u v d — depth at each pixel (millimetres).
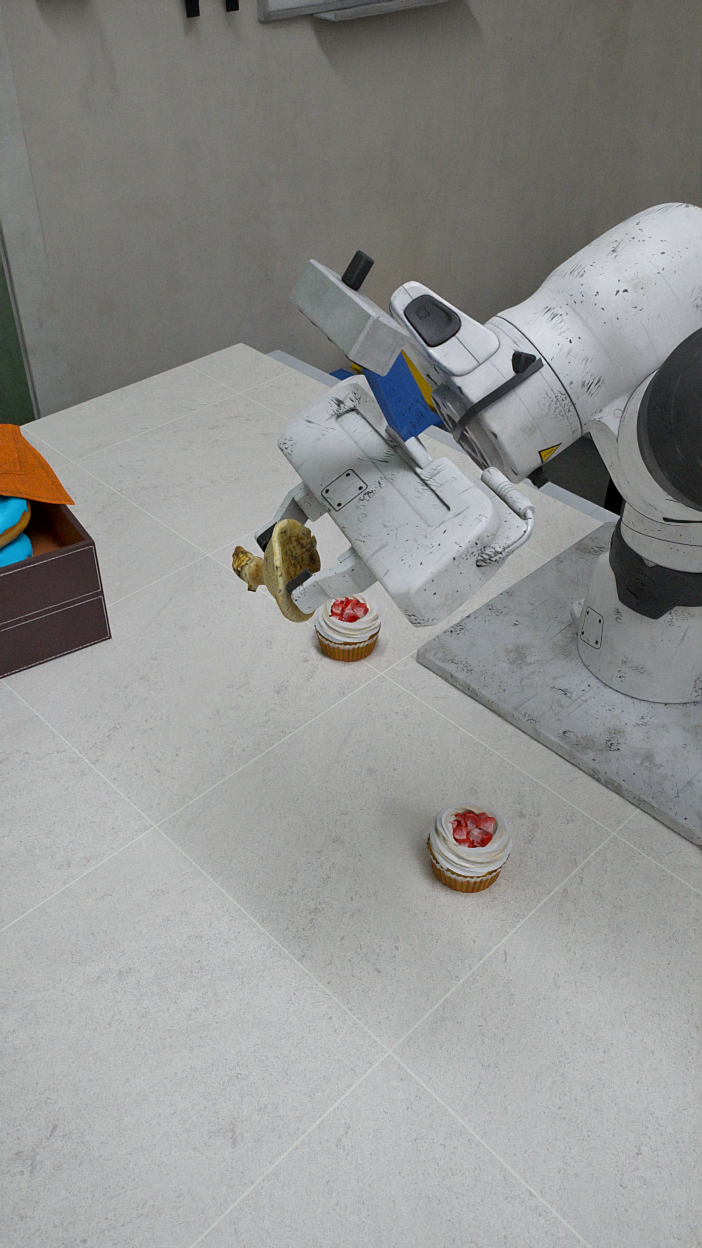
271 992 749
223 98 1816
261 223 2001
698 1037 730
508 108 2331
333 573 586
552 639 1030
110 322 1870
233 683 997
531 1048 721
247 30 1787
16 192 1623
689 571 885
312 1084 699
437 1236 630
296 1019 734
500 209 2477
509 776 911
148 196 1804
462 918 799
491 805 886
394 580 547
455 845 802
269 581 616
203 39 1738
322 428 661
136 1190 647
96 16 1599
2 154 1581
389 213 2227
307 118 1960
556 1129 679
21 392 1852
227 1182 651
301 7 1822
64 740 936
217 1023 731
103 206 1754
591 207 2731
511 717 955
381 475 605
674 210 583
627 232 585
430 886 821
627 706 958
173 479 1276
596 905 811
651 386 522
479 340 582
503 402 575
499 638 1030
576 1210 643
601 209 2749
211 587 1111
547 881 827
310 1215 638
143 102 1716
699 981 763
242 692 987
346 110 2015
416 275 2380
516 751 934
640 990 756
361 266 542
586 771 913
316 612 1082
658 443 515
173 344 1991
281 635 1053
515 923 797
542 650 1017
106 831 858
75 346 1844
